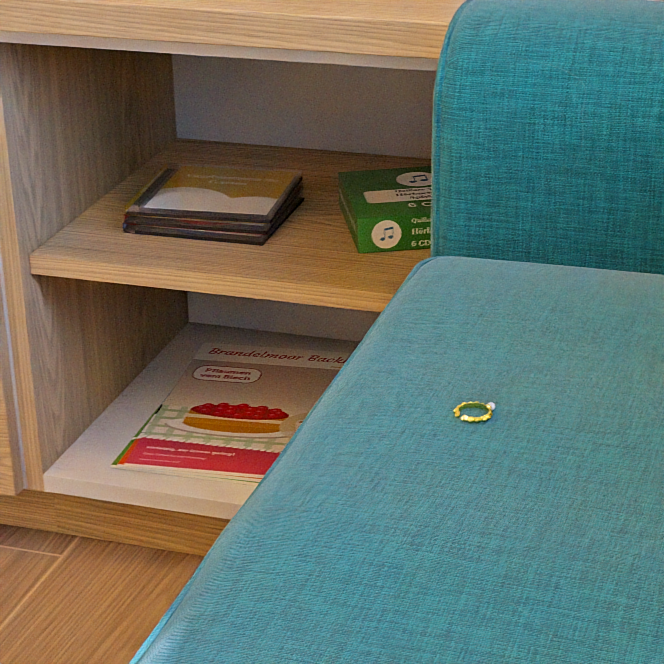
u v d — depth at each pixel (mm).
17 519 1753
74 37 1446
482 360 1005
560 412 937
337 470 893
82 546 1718
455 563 799
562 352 1011
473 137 1161
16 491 1649
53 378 1652
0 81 1488
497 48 1154
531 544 812
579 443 905
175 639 764
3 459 1634
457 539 819
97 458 1680
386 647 747
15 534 1742
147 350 1867
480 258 1185
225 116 1851
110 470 1658
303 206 1672
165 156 1821
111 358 1778
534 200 1165
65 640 1570
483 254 1194
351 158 1801
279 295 1506
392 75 1771
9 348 1603
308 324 1926
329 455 910
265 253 1562
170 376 1844
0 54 1483
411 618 764
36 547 1718
